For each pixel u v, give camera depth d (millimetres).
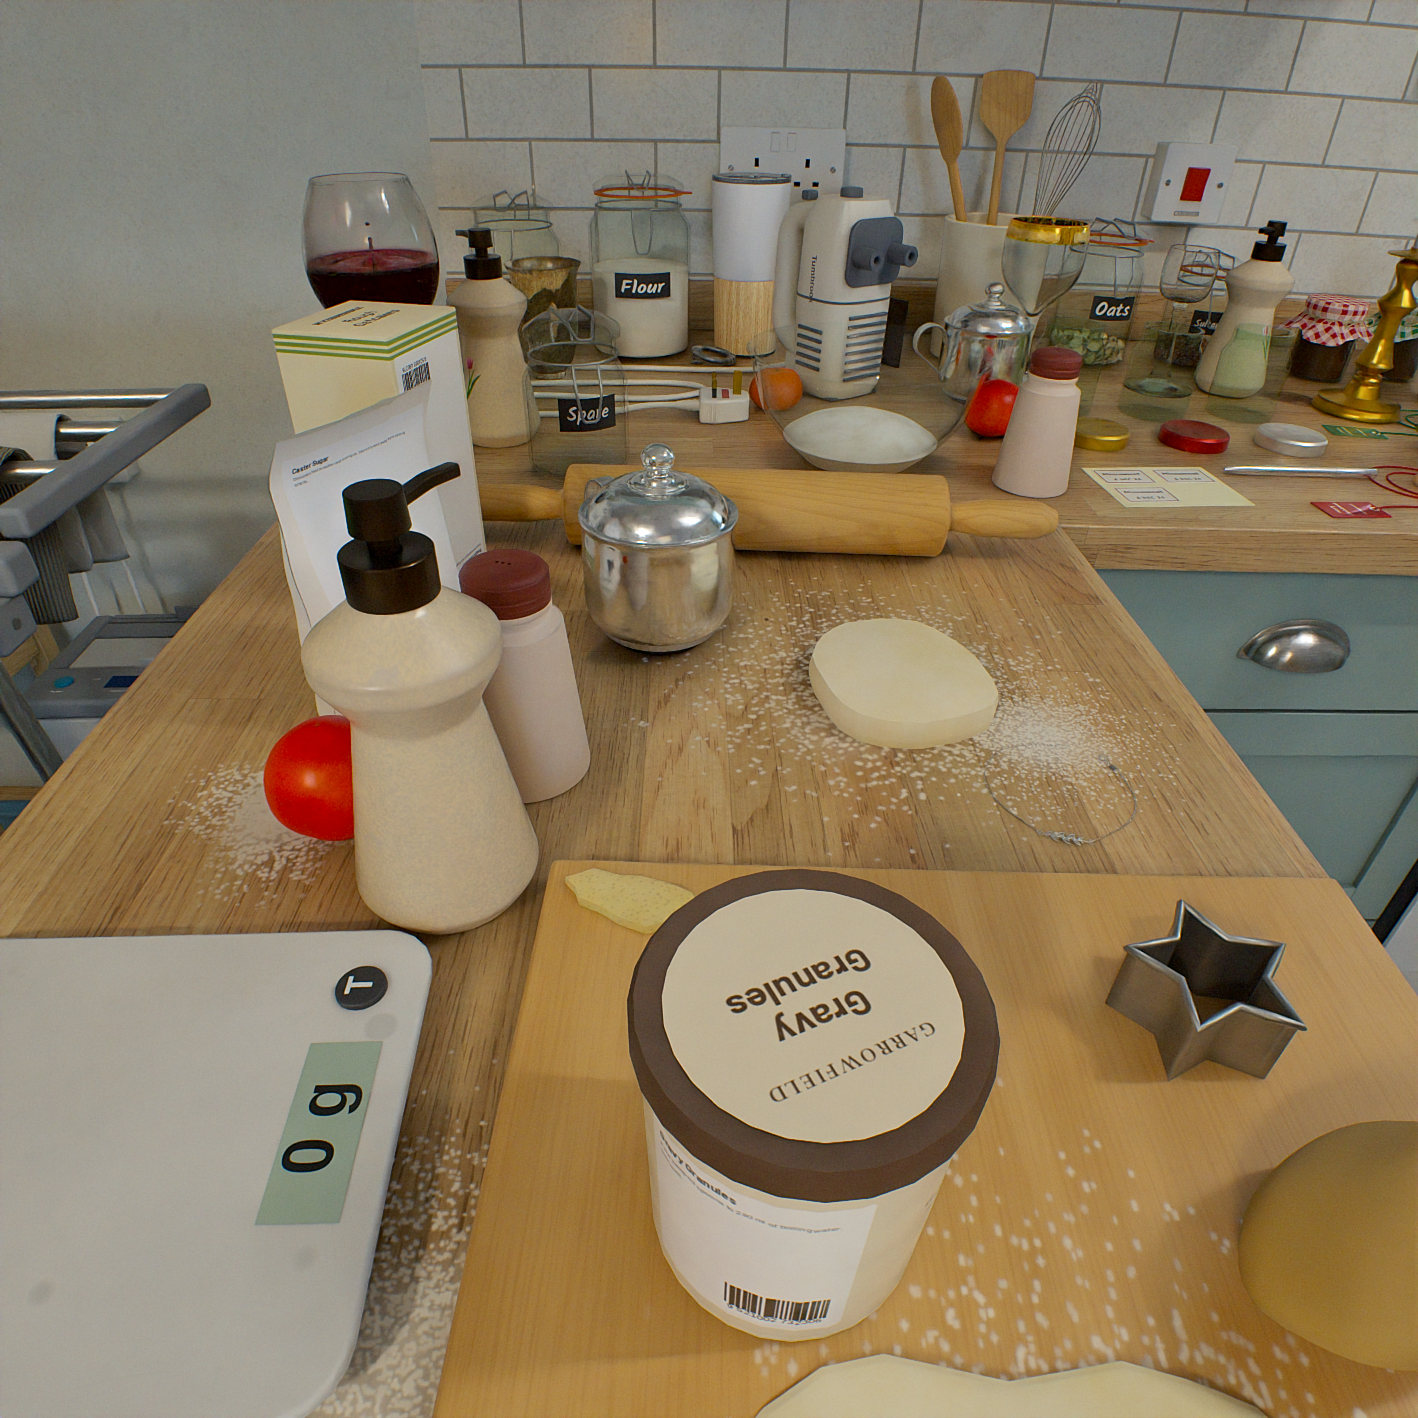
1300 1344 231
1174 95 1037
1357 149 1067
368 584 285
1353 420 935
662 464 485
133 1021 305
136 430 700
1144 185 1094
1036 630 564
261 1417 214
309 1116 278
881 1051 195
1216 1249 251
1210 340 986
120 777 436
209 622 558
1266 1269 221
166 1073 289
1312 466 791
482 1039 323
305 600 418
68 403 793
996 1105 288
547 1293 241
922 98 1041
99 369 1211
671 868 372
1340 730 841
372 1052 297
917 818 422
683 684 509
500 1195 262
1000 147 1025
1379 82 1025
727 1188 188
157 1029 302
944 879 369
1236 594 755
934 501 608
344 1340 228
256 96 1030
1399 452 857
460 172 1082
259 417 1254
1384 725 838
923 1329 235
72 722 1174
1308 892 364
